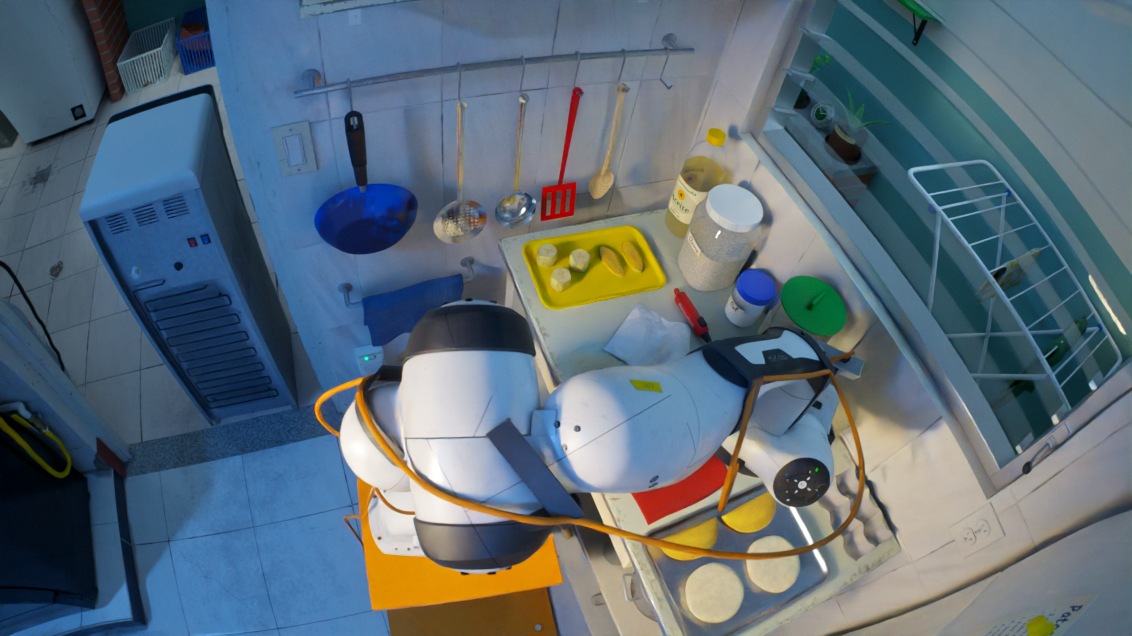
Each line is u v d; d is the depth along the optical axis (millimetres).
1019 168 1652
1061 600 362
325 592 1494
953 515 819
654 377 486
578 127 1194
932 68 1907
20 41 1961
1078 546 452
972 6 1608
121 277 1136
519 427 438
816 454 644
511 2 911
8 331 950
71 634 1118
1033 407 1749
